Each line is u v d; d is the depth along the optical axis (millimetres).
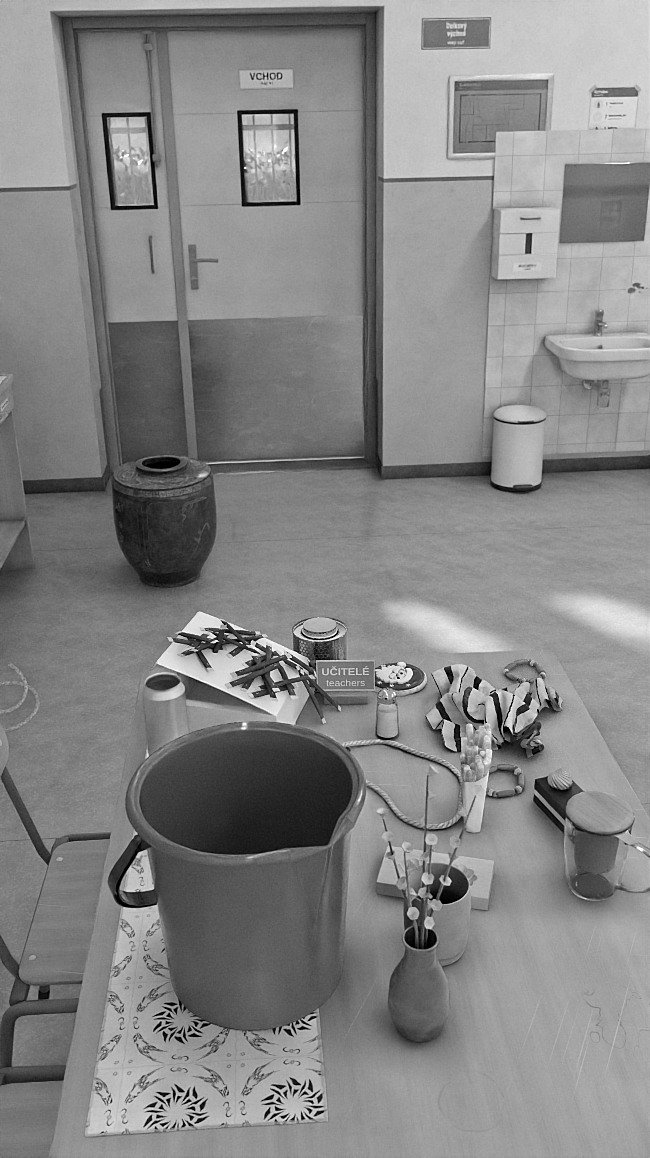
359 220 5076
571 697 1870
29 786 2874
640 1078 1130
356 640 3638
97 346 5183
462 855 1476
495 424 4982
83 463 5114
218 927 1127
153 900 1296
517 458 4955
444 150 4643
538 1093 1115
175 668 1702
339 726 1796
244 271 5136
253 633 1853
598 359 4661
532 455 4959
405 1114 1095
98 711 3233
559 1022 1202
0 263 4709
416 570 4189
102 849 1944
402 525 4653
